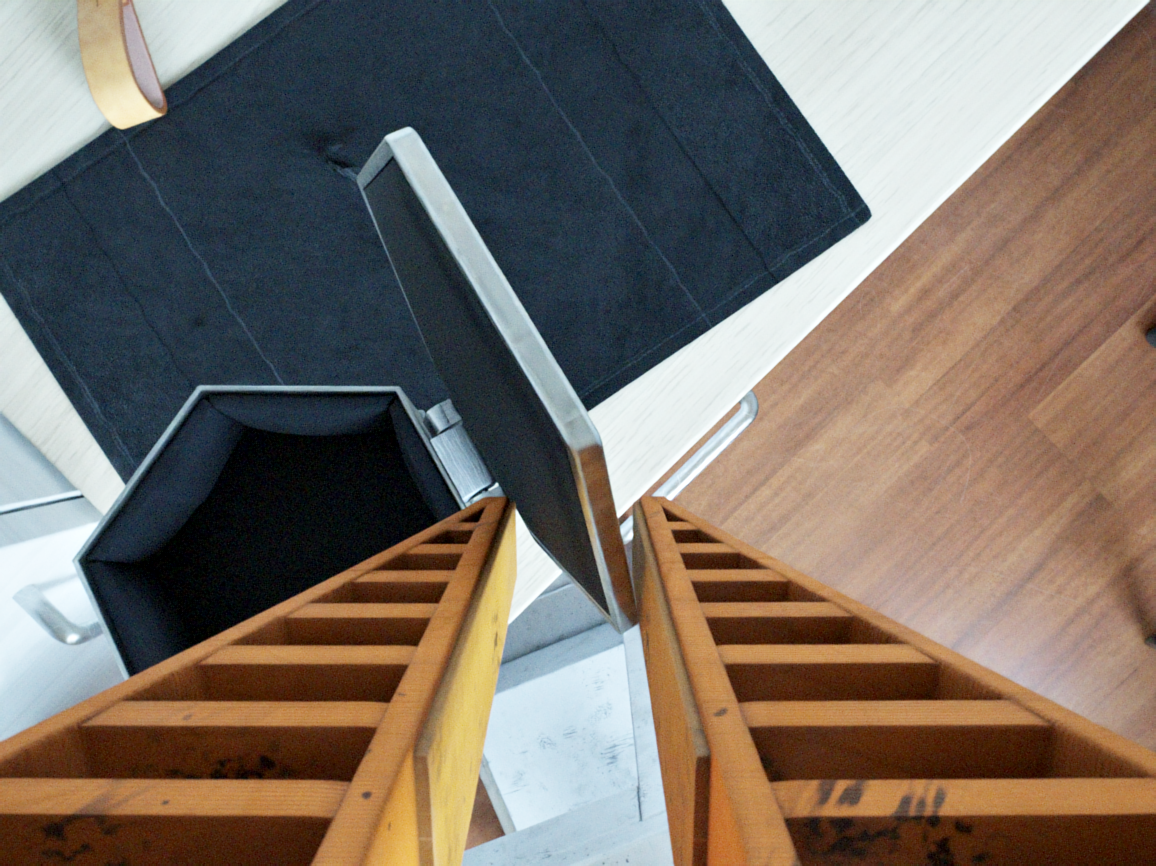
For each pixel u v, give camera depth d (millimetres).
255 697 64
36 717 573
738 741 51
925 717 55
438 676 61
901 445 1097
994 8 332
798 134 335
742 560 91
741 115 336
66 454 354
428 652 65
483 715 80
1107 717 1111
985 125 335
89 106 345
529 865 364
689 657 64
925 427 1095
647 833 351
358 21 338
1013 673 1111
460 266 79
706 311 341
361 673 64
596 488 79
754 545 1111
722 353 343
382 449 164
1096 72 1062
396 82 339
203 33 342
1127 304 1078
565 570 121
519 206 340
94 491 355
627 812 378
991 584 1105
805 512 1106
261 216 344
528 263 342
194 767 55
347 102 340
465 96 338
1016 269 1079
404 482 162
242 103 341
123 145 343
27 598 349
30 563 335
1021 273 1079
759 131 336
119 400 350
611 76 336
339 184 341
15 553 315
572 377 344
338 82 339
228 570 156
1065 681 1109
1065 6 331
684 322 341
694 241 339
